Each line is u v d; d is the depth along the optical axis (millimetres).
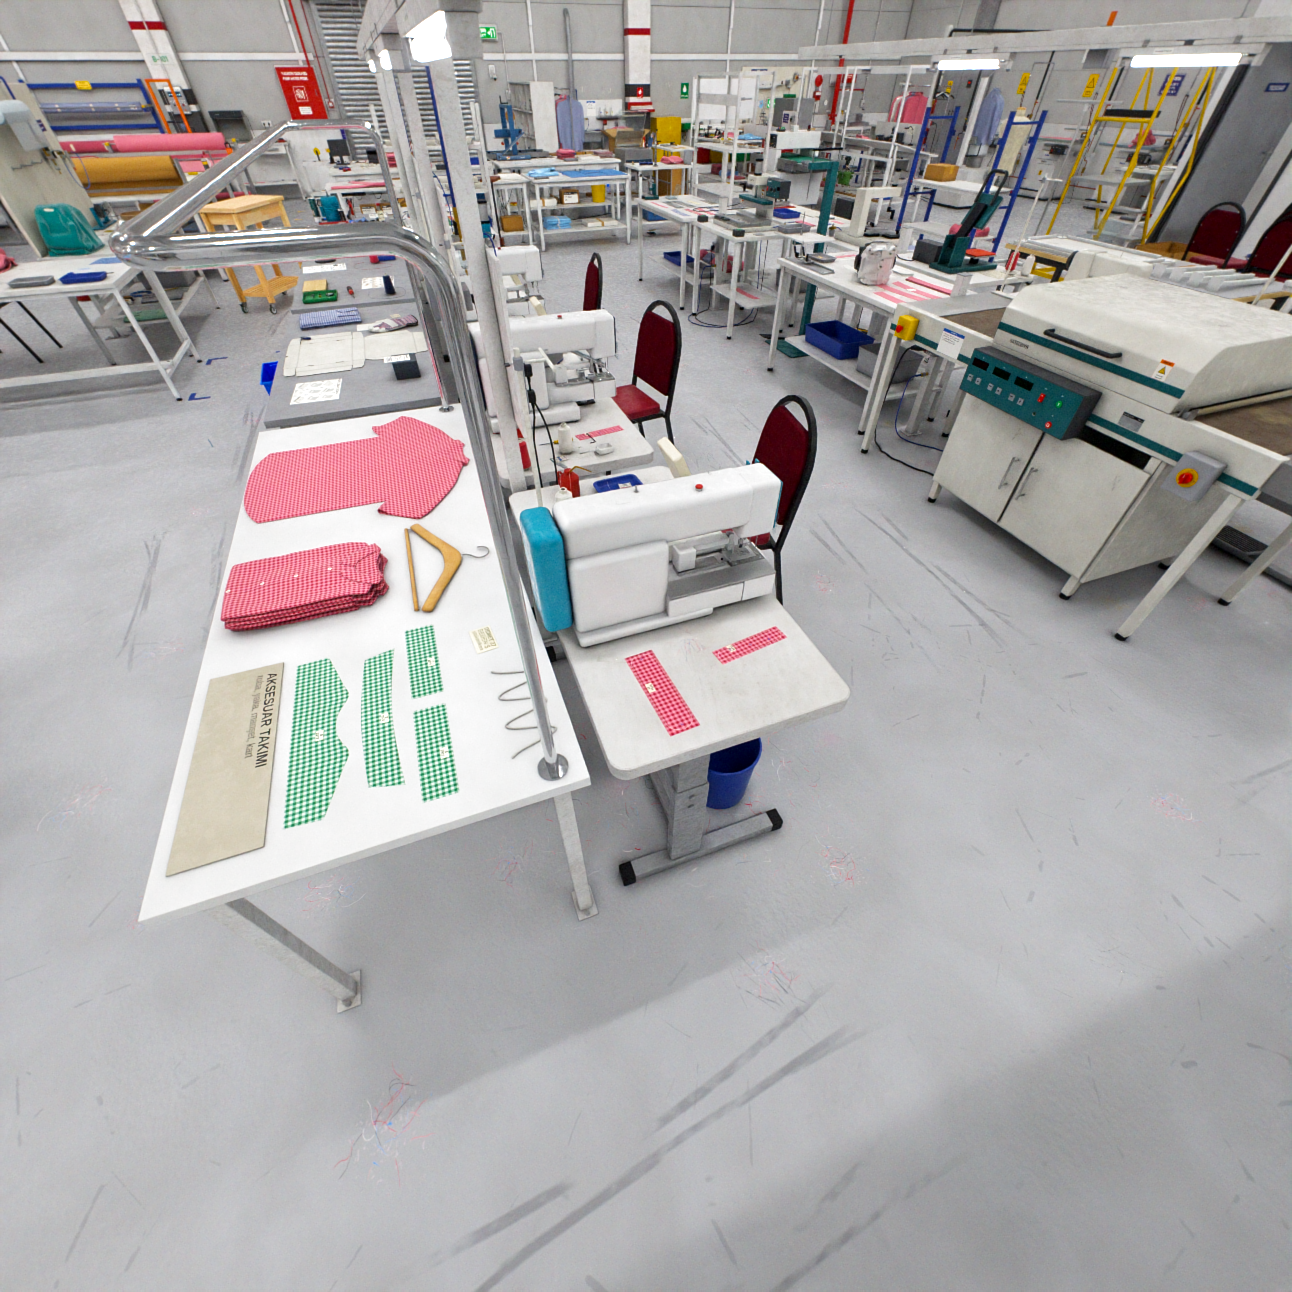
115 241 464
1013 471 2767
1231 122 6951
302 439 2220
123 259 470
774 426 2232
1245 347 2017
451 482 1965
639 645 1437
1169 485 2132
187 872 1012
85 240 4496
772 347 4668
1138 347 2172
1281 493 1901
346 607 1499
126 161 6094
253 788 1127
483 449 657
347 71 10902
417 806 1101
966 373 2770
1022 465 2715
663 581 1394
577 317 2161
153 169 6188
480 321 1605
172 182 6408
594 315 2184
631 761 1194
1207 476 2017
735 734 1242
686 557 1458
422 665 1363
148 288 5618
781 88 13456
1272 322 2170
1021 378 2519
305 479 1989
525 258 3046
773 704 1300
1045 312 2465
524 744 1202
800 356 5042
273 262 490
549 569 1260
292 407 2436
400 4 866
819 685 1340
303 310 3476
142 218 521
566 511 1255
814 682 1347
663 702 1304
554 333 2148
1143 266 3028
